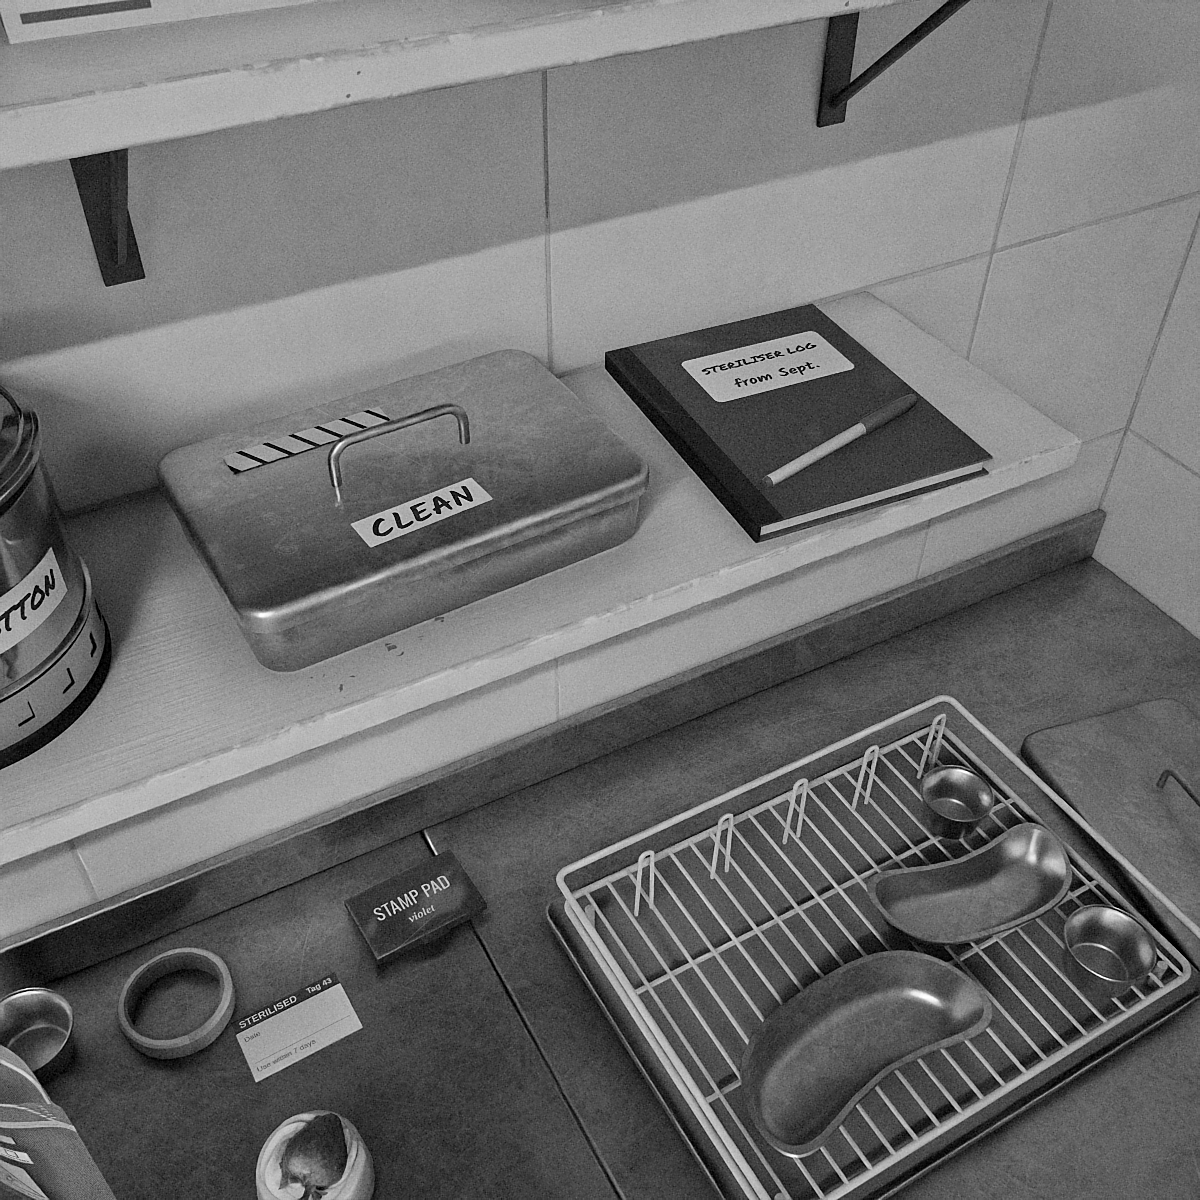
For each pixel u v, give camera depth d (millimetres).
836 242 939
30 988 941
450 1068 935
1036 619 1302
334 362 794
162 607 704
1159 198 1090
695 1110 877
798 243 921
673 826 1102
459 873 1049
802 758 1073
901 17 845
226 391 770
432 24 501
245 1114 908
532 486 700
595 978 989
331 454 686
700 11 540
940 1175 877
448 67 501
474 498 691
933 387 875
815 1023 920
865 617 1233
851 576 1208
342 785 1036
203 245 708
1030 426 840
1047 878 1014
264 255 729
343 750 1012
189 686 658
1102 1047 946
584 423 747
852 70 852
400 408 758
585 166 796
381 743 1029
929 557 1254
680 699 1166
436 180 753
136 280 702
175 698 652
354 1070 934
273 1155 836
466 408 758
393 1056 942
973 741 1177
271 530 671
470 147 751
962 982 917
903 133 907
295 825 1028
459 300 811
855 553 1189
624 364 870
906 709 1207
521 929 1024
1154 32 967
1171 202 1102
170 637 686
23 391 709
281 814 1022
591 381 880
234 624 694
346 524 675
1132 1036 936
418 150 736
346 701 651
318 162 711
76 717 639
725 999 975
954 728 1189
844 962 1000
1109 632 1288
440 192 759
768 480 760
